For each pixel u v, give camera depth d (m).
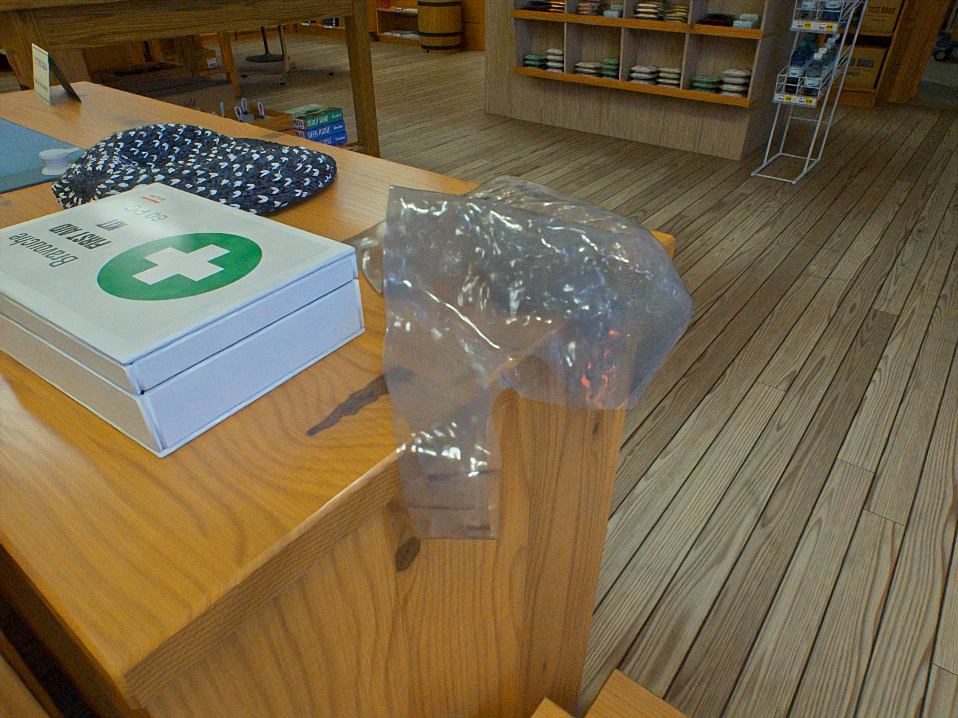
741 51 3.108
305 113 2.934
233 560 0.270
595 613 1.139
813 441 1.520
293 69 5.473
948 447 1.503
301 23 7.178
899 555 1.244
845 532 1.292
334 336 0.397
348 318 0.402
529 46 3.764
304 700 0.354
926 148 3.536
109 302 0.328
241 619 0.273
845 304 2.072
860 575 1.206
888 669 1.053
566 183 3.047
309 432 0.338
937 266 2.305
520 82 3.937
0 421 0.345
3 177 0.672
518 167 3.249
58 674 1.045
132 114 0.909
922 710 0.998
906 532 1.292
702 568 1.219
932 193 2.938
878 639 1.098
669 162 3.321
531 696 0.743
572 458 0.568
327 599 0.337
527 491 0.510
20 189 0.650
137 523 0.286
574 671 0.881
